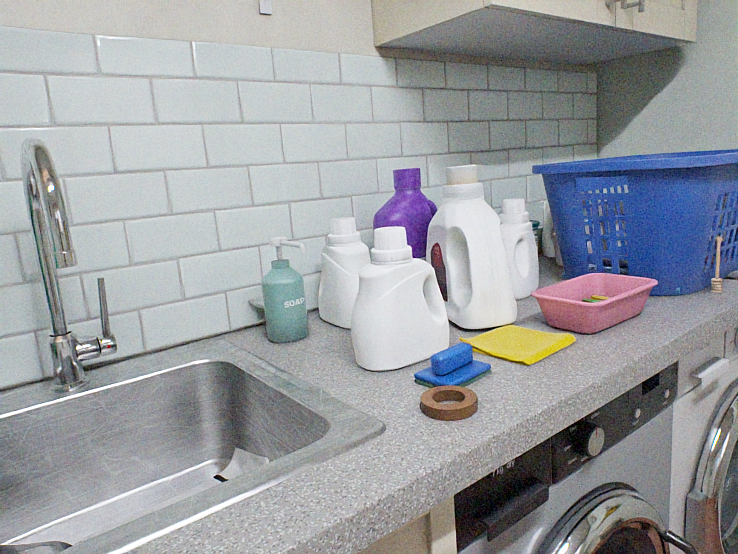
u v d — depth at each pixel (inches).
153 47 35.34
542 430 25.02
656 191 39.24
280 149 41.61
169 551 17.25
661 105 61.70
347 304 38.66
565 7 41.24
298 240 43.43
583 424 31.88
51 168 24.48
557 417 25.68
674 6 52.31
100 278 32.38
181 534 18.04
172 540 17.77
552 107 62.08
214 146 38.46
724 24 55.45
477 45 49.14
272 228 41.86
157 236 36.69
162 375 33.45
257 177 40.66
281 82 41.20
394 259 30.45
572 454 31.74
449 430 23.59
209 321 39.54
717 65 56.56
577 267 46.37
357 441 22.98
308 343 36.77
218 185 38.93
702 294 41.68
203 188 38.28
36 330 32.95
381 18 44.97
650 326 35.24
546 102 61.30
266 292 36.95
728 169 40.34
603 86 66.63
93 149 33.81
